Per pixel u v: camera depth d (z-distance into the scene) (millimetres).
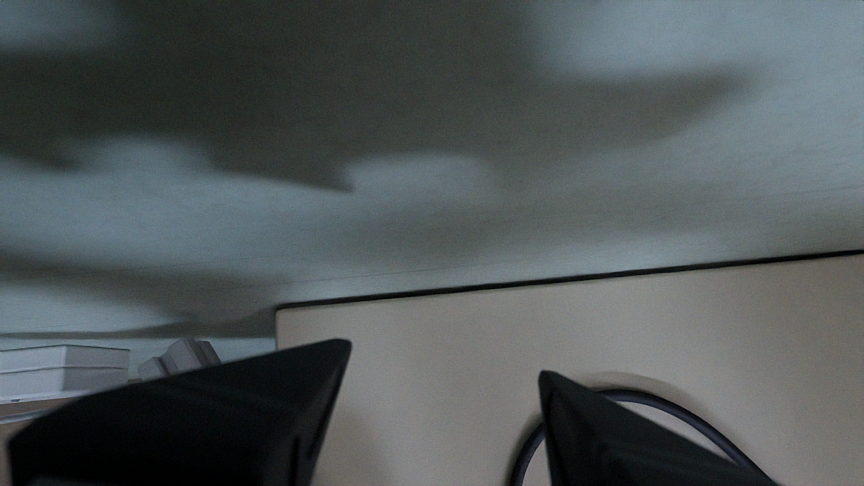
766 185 177
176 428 56
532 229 204
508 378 296
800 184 180
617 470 67
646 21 85
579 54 92
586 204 179
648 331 303
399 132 114
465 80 97
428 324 305
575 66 96
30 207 135
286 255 206
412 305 307
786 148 146
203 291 259
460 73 94
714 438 281
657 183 164
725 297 308
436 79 95
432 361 299
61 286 221
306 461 78
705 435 283
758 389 294
